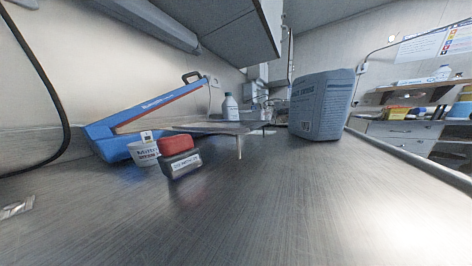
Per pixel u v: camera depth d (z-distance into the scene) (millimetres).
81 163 223
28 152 202
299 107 303
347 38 1181
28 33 202
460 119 792
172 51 425
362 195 106
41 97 218
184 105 489
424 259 61
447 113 860
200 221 90
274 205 101
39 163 203
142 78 352
